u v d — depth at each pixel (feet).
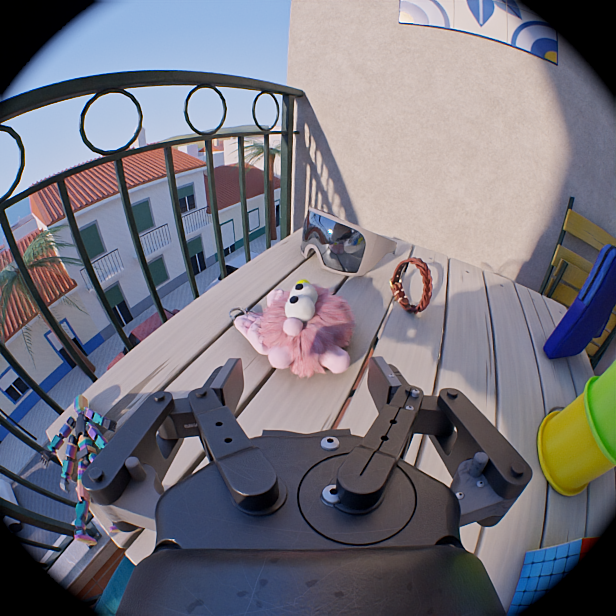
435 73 1.383
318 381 0.730
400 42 1.315
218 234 1.976
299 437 0.251
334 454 0.224
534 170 1.419
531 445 0.513
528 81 0.962
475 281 1.245
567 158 1.147
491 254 2.086
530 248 1.812
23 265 0.687
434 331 0.915
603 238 1.166
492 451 0.188
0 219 0.494
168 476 0.467
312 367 0.697
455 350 0.838
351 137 2.141
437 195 2.076
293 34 1.606
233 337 0.848
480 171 1.727
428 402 0.320
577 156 1.066
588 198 1.185
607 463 0.237
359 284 1.138
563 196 1.356
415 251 1.466
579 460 0.325
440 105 1.558
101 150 0.865
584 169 1.079
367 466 0.175
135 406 0.600
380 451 0.200
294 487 0.183
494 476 0.165
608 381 0.314
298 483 0.188
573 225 1.331
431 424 0.306
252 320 0.804
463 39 1.026
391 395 0.350
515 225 1.798
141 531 0.356
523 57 0.831
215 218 1.875
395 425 0.235
